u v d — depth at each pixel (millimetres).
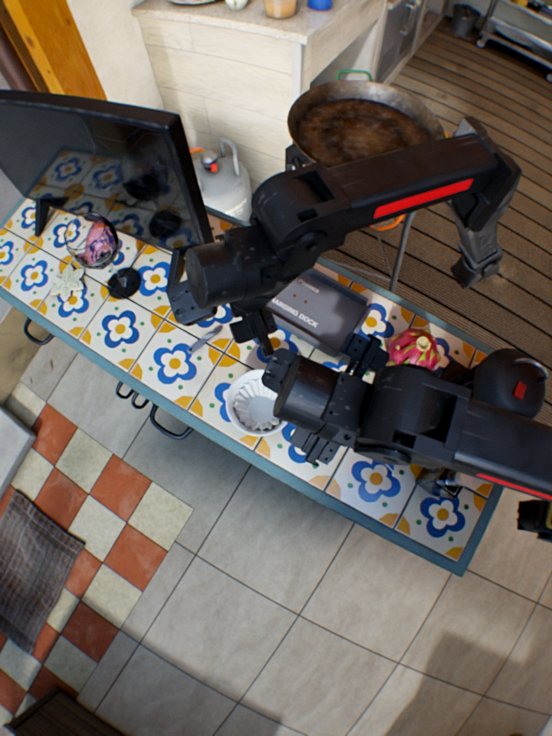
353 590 1298
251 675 1216
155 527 1394
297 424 345
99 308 755
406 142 897
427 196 344
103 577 1340
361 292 738
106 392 1555
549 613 1199
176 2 975
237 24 947
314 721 1145
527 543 1298
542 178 1811
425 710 1127
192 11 977
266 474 1438
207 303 360
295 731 1134
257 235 361
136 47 1169
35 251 806
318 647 1240
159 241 700
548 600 1217
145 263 778
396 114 931
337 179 321
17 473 1468
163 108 1513
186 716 1165
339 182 320
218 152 1639
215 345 718
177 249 698
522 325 1562
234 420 604
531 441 252
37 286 777
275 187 316
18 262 802
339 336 699
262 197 324
